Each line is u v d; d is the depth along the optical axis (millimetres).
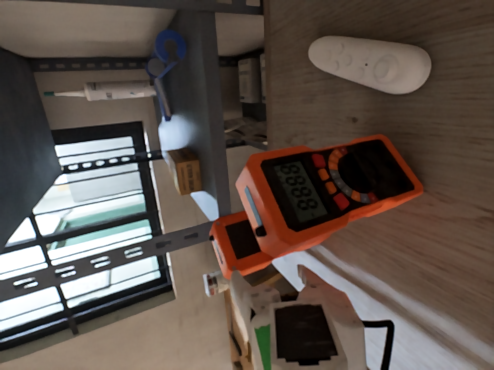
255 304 153
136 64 992
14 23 479
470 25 162
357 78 224
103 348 1275
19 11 420
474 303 190
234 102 1226
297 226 160
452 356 212
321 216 171
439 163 195
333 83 276
